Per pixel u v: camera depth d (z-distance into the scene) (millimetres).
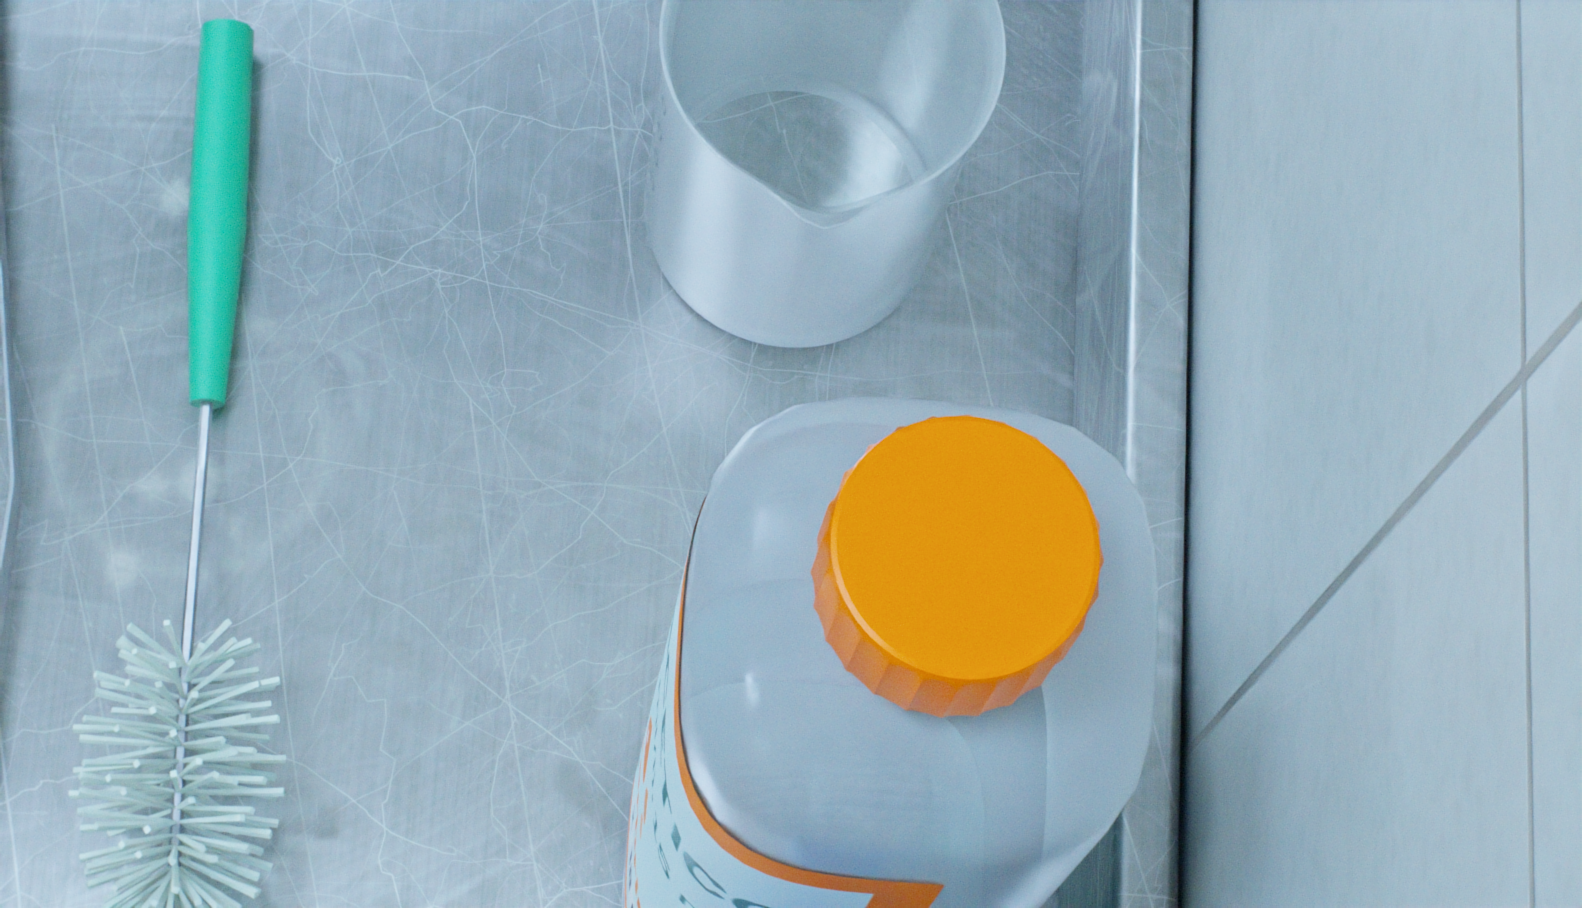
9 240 794
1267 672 648
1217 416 715
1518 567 491
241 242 791
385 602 777
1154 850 706
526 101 818
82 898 750
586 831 766
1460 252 535
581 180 814
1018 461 525
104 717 727
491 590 781
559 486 790
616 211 812
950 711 530
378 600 777
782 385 803
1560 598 470
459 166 811
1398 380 567
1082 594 520
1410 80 575
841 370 806
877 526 520
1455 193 541
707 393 800
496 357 798
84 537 775
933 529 521
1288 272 658
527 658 777
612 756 772
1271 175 681
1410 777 540
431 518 784
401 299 800
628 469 793
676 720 575
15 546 773
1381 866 553
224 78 797
